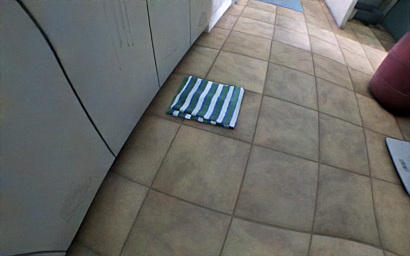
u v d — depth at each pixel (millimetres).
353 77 994
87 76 345
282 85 890
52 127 289
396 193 580
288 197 587
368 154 682
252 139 712
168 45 651
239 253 487
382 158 671
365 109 840
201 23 896
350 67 1059
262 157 670
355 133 745
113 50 396
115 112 479
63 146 326
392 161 656
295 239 506
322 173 635
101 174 478
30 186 261
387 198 568
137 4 409
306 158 671
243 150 683
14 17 190
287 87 884
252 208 567
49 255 325
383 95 839
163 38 600
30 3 199
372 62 1144
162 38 594
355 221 525
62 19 242
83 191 411
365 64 1111
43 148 276
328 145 705
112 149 507
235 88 831
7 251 253
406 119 817
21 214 255
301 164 656
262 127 744
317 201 575
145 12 454
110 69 409
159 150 671
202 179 618
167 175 620
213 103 783
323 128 753
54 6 224
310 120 775
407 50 693
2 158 214
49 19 224
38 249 298
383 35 1490
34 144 256
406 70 707
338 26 1443
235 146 692
